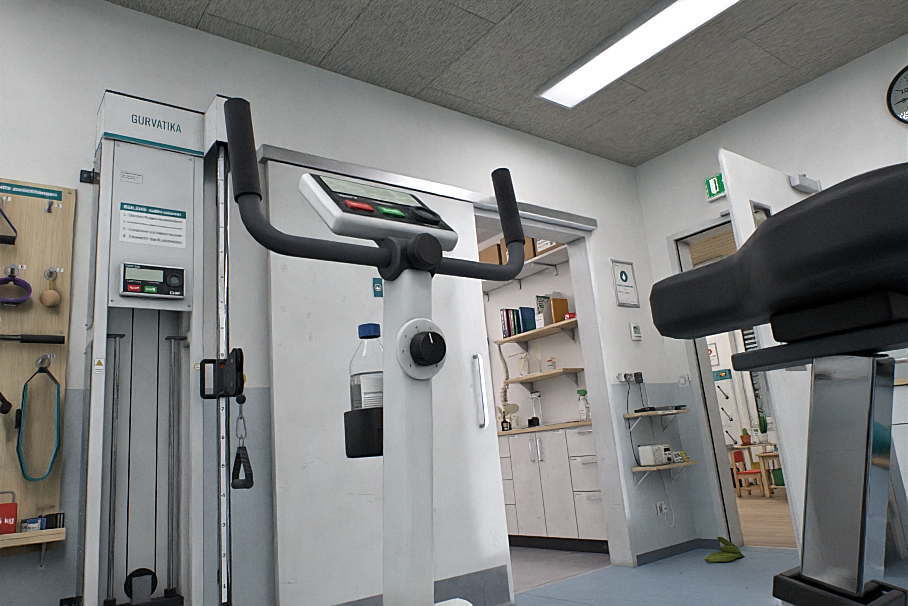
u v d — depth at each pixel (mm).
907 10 3207
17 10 2437
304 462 2634
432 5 2876
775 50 3459
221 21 2848
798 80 3786
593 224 4214
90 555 1988
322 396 2755
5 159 2292
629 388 4056
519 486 4919
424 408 882
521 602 3162
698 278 519
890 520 3261
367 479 2788
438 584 2871
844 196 357
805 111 3820
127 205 2314
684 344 4369
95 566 1989
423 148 3554
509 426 5164
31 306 2213
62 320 2261
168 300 2321
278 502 2528
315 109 3175
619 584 3349
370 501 2770
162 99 2707
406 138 3495
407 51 3187
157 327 2453
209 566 2375
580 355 5111
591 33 3177
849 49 3510
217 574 2170
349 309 2942
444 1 2859
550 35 3164
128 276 2228
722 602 2800
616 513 3867
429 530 864
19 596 2014
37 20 2474
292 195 2906
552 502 4634
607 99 3810
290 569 2492
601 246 4328
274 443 2582
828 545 436
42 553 2037
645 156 4634
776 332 464
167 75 2746
